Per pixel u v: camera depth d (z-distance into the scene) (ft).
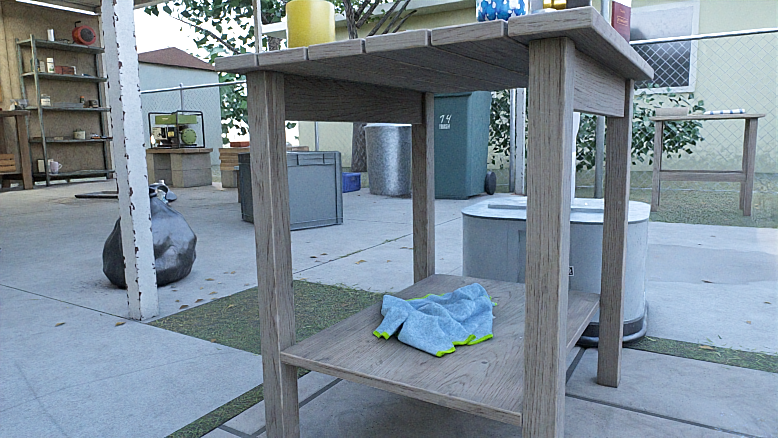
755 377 3.538
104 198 15.909
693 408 3.158
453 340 2.701
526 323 1.968
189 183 19.171
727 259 6.804
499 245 4.307
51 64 21.334
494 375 2.355
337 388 3.514
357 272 6.527
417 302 3.327
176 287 6.010
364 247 8.013
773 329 4.376
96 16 23.503
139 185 4.801
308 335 4.468
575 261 4.050
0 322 4.930
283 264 2.658
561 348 1.952
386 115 3.473
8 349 4.273
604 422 3.028
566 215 1.898
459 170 13.659
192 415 3.191
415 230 4.058
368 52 2.056
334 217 10.090
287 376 2.732
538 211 1.890
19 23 20.929
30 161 21.459
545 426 1.982
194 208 13.094
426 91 3.825
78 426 3.087
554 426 1.964
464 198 13.725
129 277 4.898
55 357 4.096
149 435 2.980
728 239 8.062
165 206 6.254
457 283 3.843
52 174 21.160
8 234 9.808
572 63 1.847
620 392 3.377
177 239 6.126
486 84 3.390
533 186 1.887
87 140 22.201
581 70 2.124
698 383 3.473
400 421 3.087
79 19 22.896
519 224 4.209
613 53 2.175
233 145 18.431
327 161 9.871
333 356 2.596
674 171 11.725
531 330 1.962
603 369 3.458
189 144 19.348
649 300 5.206
